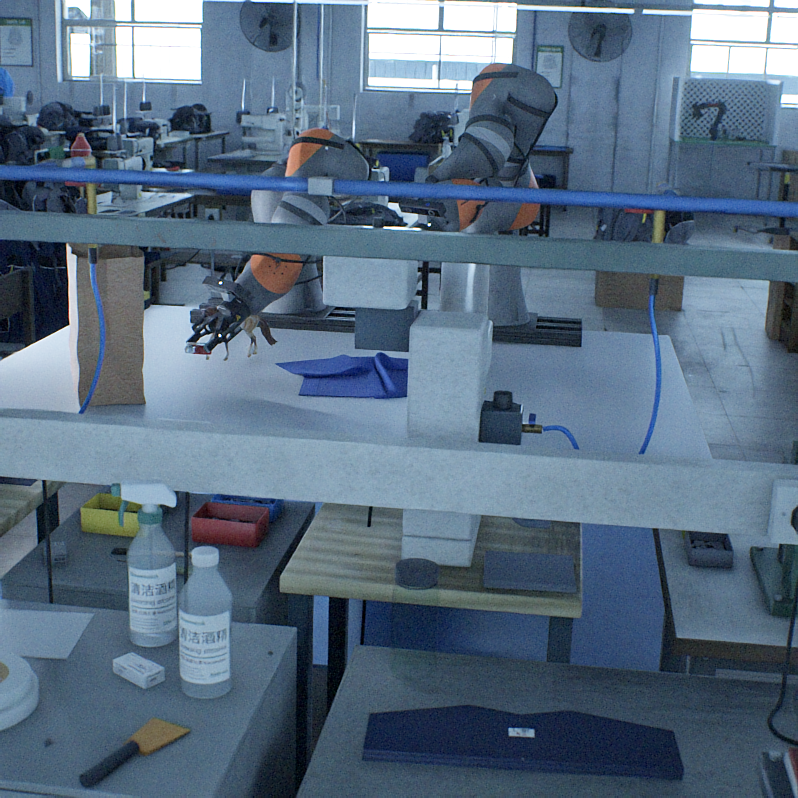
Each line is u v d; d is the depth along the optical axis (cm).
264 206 374.5
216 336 311.2
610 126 1470.7
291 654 185.6
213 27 1514.8
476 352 202.8
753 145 1360.5
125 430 191.2
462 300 230.9
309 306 383.9
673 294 868.2
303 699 213.3
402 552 213.6
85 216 184.7
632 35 1452.5
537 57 1472.0
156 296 737.4
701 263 173.7
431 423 206.9
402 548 213.4
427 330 203.0
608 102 1464.0
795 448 214.0
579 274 1009.4
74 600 215.3
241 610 211.4
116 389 292.7
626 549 374.2
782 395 652.4
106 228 183.9
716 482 180.8
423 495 187.4
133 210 716.1
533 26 1464.9
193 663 164.7
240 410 292.1
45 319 637.4
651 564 363.4
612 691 182.3
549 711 176.1
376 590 204.9
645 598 339.8
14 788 145.6
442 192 176.9
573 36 1397.4
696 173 1482.8
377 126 1519.1
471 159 329.3
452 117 1248.9
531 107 335.4
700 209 172.9
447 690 181.1
